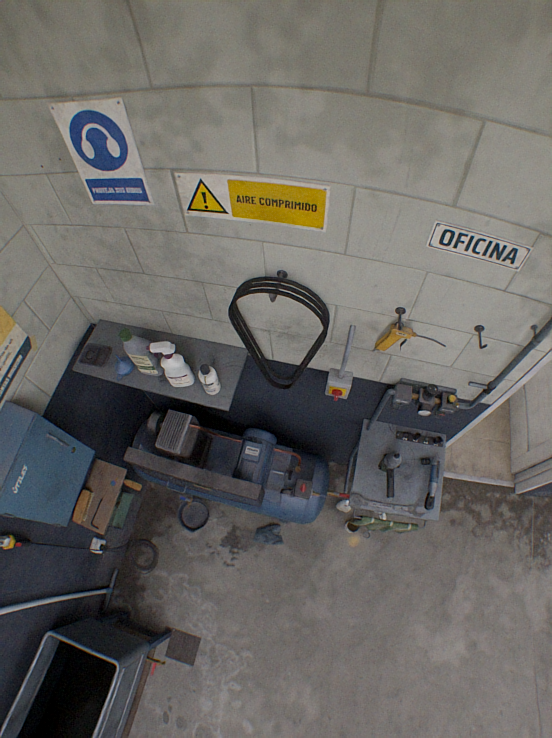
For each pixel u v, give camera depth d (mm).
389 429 1640
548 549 2063
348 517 2277
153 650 1692
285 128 596
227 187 743
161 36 467
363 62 454
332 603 1989
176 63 505
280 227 821
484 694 1656
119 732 1262
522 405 2437
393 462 1409
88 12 452
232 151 663
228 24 439
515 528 2163
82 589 1643
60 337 1311
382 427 1646
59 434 1161
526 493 2247
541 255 670
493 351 1009
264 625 1920
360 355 1217
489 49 392
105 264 1096
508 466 2404
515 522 2185
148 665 1647
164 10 434
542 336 810
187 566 2108
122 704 1246
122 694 1232
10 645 1159
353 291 954
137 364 1240
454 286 837
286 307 1087
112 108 596
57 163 746
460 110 479
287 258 907
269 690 1708
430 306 924
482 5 357
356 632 1885
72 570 1546
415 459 1563
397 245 781
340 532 2227
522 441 2319
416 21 387
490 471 2394
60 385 1361
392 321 1020
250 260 943
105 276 1157
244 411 1980
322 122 569
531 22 359
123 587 2011
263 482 1612
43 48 509
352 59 454
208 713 1638
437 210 670
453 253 746
